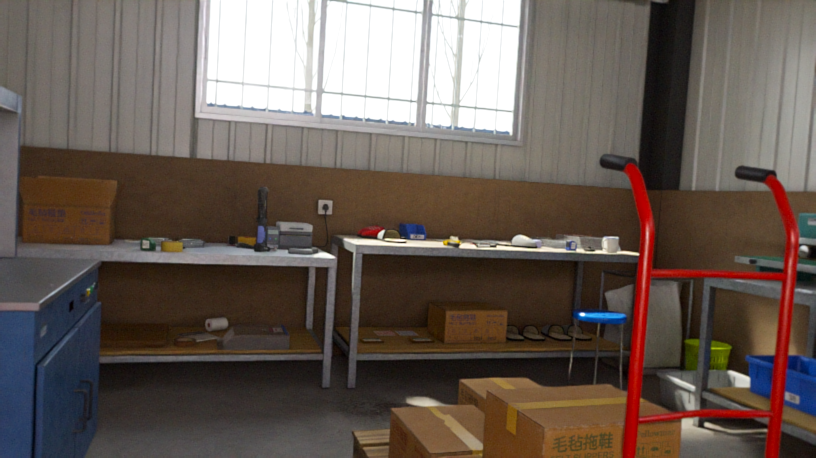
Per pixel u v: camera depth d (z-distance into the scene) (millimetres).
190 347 3458
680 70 4686
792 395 3002
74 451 2007
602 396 1822
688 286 4424
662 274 1284
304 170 4154
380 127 4450
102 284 3862
